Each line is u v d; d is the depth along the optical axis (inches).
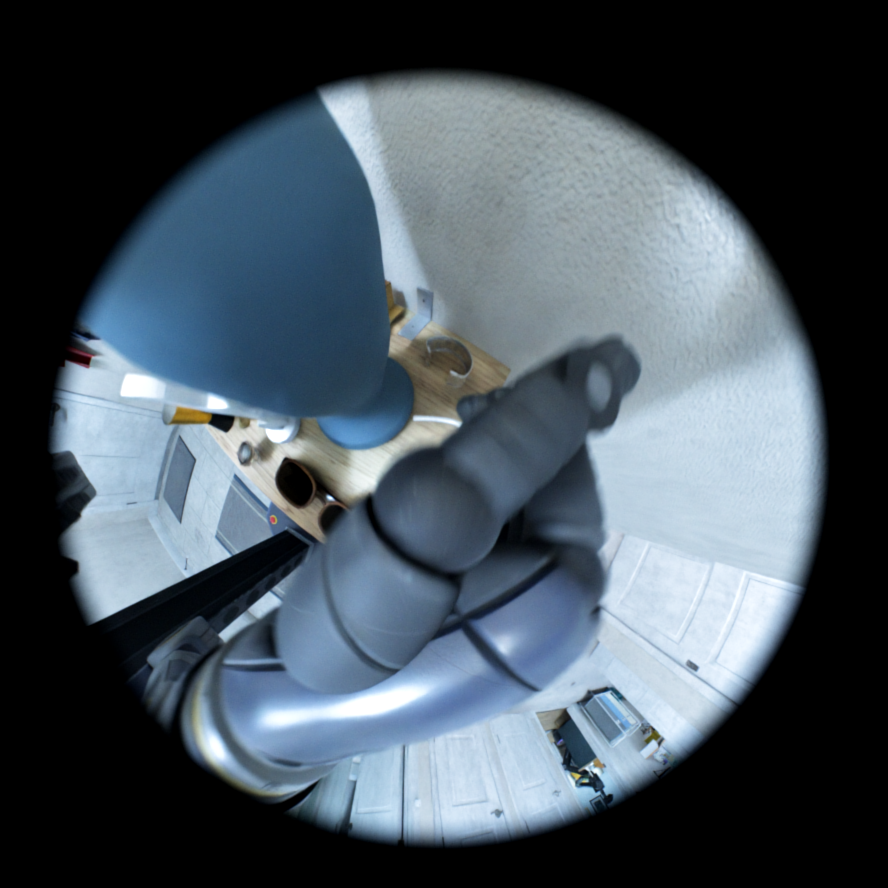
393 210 3.00
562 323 4.45
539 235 2.43
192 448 30.53
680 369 2.57
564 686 40.00
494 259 3.69
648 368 3.43
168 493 27.21
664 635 16.15
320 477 6.94
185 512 28.70
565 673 40.31
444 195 2.27
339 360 2.19
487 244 3.32
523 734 26.06
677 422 3.71
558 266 2.92
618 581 37.50
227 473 32.48
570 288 3.27
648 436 5.31
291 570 20.75
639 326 2.75
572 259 2.54
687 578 19.08
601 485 12.05
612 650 24.03
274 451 6.71
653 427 4.80
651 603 24.28
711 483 3.55
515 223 2.42
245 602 10.86
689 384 2.58
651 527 10.85
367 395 4.17
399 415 6.79
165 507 26.73
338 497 6.99
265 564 16.05
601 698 35.74
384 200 2.68
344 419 5.92
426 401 7.62
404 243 4.21
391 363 6.80
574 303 3.59
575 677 40.84
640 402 4.56
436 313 7.29
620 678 24.82
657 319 2.23
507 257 3.44
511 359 7.59
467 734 25.75
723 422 2.12
